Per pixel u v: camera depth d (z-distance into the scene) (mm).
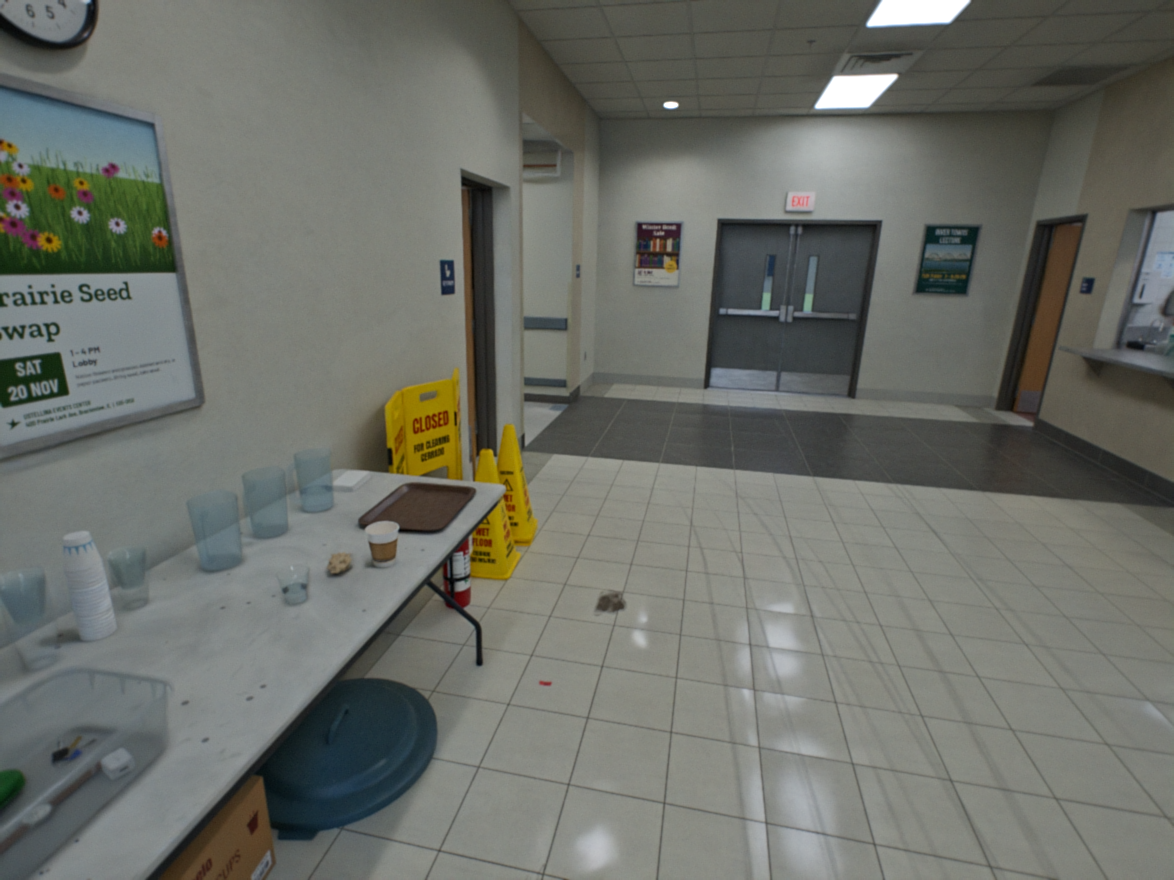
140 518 1732
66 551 1347
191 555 1811
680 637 2728
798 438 5935
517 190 4693
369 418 2878
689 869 1682
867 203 7183
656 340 8134
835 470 5024
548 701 2311
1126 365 4751
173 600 1575
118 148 1571
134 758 1082
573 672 2477
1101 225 5612
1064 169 6299
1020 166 6774
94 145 1511
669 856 1718
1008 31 4469
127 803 993
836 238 7450
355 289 2680
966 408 7406
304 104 2261
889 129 6935
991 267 7098
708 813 1856
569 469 4892
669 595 3069
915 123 6868
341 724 2053
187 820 966
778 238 7585
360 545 1899
